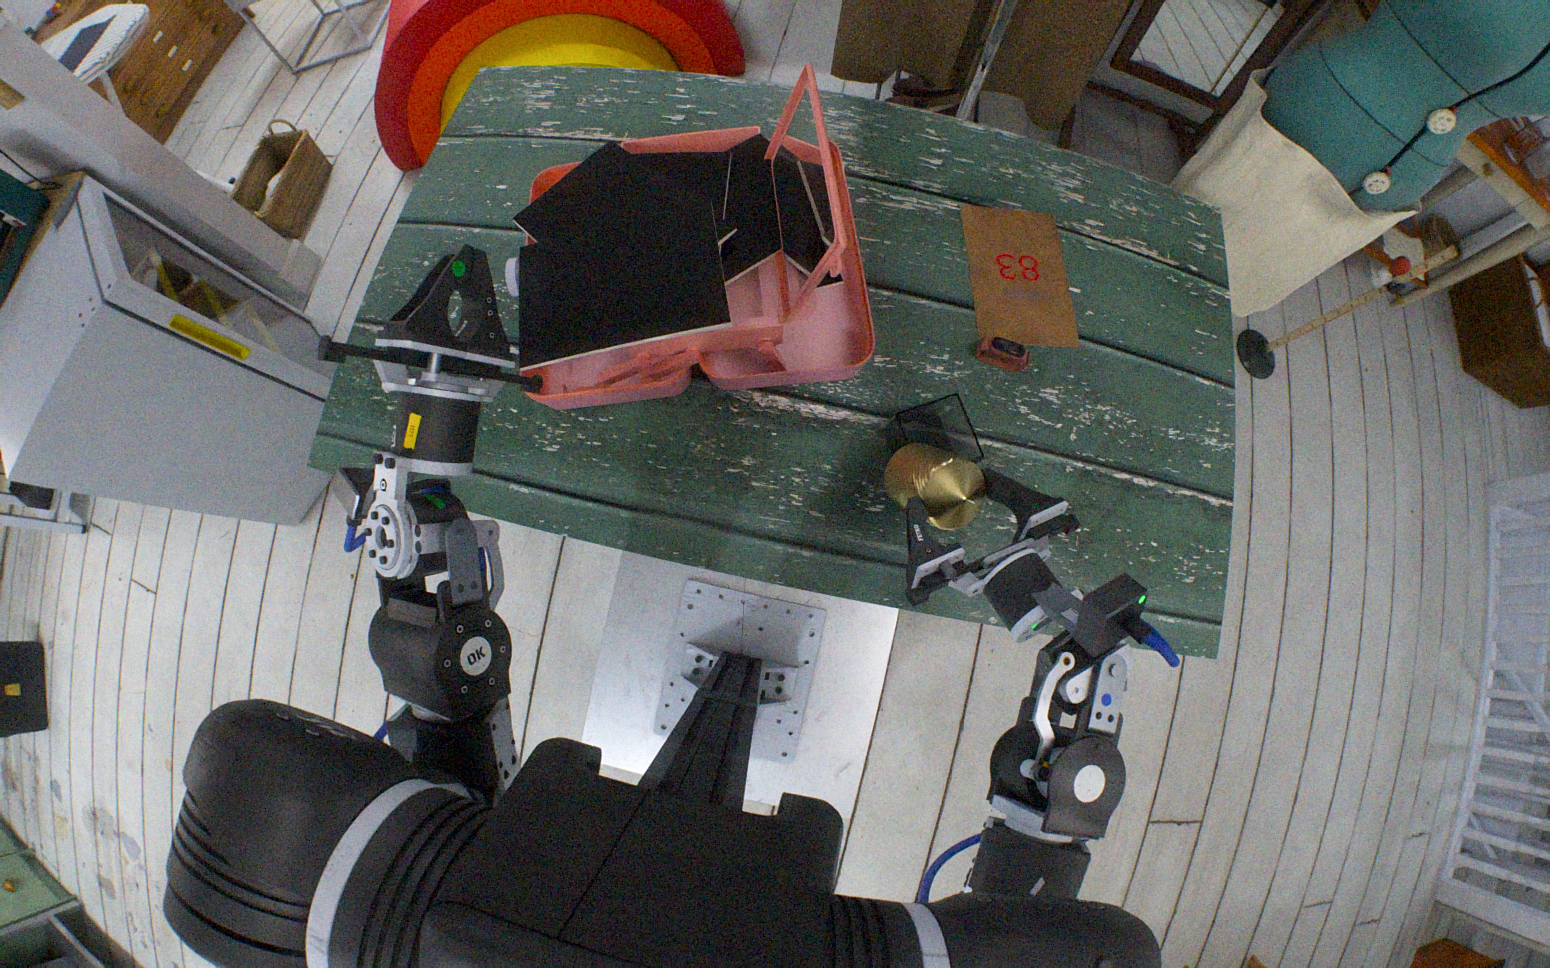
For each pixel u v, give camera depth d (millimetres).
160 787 1183
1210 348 701
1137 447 675
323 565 1328
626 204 556
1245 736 1269
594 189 564
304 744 157
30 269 571
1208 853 1212
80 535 1318
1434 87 396
